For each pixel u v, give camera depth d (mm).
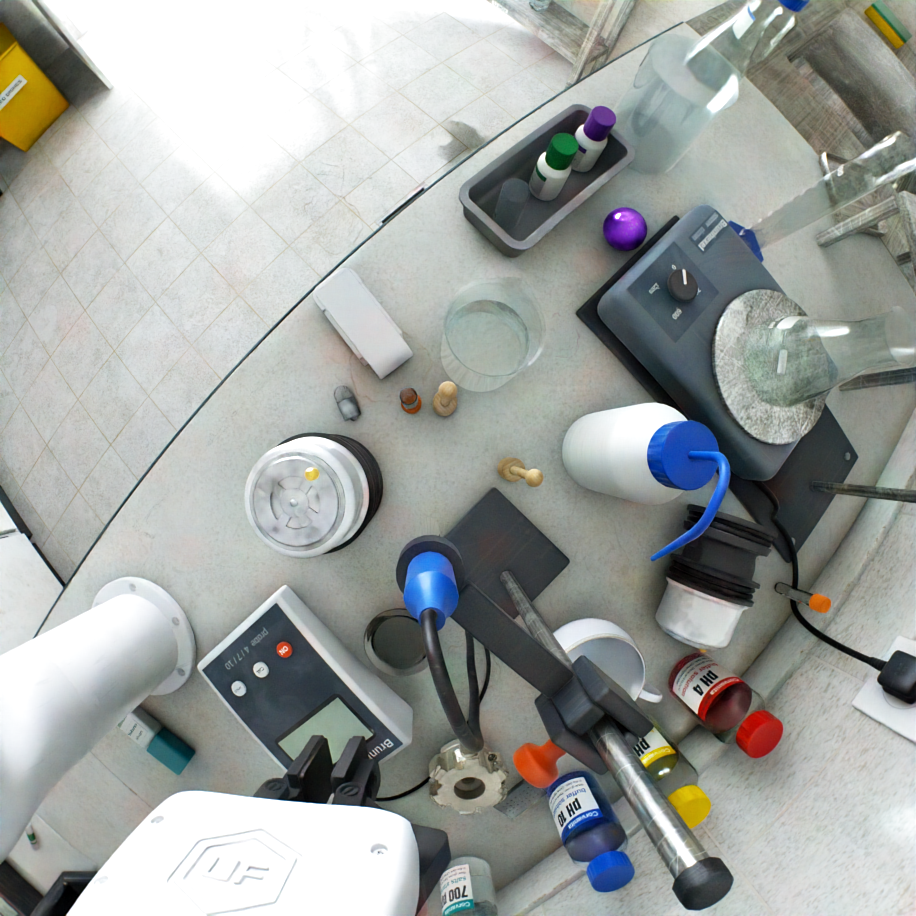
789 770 314
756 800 314
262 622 351
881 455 470
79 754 204
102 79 1066
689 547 393
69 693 213
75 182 1129
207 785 374
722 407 365
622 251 427
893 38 497
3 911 257
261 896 81
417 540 180
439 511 406
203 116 1189
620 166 386
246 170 1212
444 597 141
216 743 377
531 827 415
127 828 357
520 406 414
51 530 1129
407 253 403
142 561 371
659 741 370
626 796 124
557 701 177
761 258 439
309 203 1238
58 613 356
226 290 1210
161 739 351
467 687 408
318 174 1240
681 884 81
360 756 189
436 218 406
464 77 1293
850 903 171
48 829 336
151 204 1173
